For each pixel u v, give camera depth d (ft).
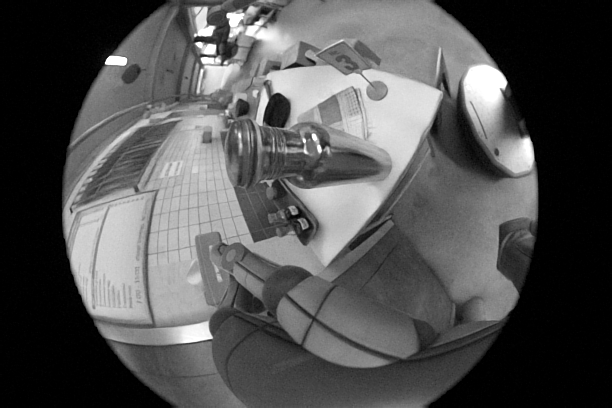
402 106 0.597
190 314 0.716
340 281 1.439
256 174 0.308
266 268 0.200
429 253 2.027
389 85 0.605
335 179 0.460
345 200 1.158
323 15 2.054
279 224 1.988
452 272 1.457
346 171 0.459
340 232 1.253
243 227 1.737
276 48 5.234
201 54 14.000
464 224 1.335
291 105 1.528
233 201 2.014
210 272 0.859
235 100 2.895
